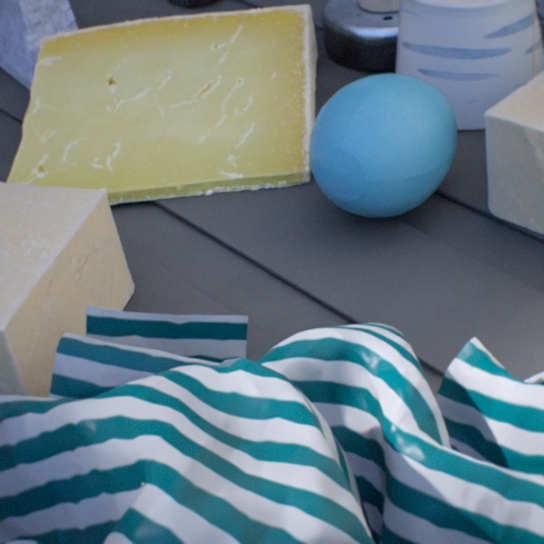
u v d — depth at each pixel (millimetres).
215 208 532
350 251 489
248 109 571
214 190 541
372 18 623
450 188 518
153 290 486
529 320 435
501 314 441
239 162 545
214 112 573
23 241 437
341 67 633
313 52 627
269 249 499
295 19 617
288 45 602
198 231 524
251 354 443
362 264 480
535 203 473
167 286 487
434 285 462
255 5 725
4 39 679
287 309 467
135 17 735
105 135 574
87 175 555
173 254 511
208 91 585
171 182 543
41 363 421
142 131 571
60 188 466
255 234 510
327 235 501
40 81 613
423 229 500
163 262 507
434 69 549
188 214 531
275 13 624
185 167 548
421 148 471
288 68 589
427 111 477
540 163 460
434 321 443
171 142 562
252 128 561
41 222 446
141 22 636
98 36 634
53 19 658
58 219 446
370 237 495
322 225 508
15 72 678
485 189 513
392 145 467
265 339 449
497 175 481
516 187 476
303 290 473
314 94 606
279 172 537
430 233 497
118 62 614
